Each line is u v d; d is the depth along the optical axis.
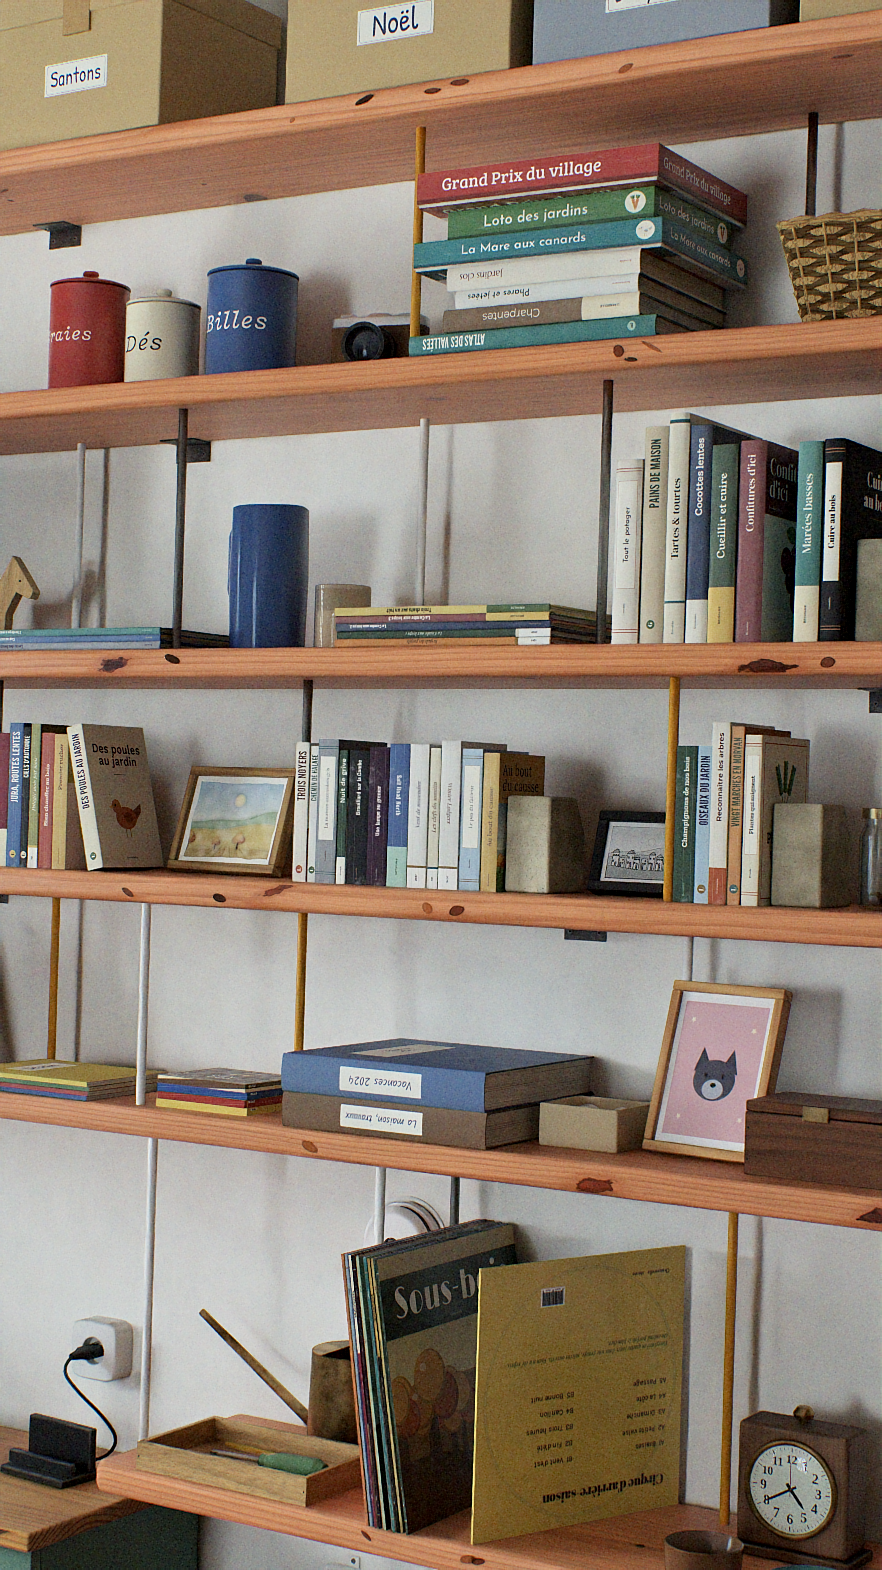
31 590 3.285
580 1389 2.794
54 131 3.151
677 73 2.658
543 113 2.824
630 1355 2.839
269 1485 2.855
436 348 2.818
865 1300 2.783
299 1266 3.213
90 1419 3.401
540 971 3.025
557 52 2.745
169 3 3.061
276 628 3.045
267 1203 3.244
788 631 2.669
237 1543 3.258
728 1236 2.813
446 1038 3.097
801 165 2.859
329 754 2.923
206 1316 3.205
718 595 2.627
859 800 2.801
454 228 2.841
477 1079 2.758
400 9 2.860
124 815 3.157
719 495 2.630
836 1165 2.572
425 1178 3.110
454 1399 2.854
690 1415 2.899
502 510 3.070
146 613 3.380
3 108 3.205
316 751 2.938
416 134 2.899
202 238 3.342
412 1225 3.071
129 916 3.384
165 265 3.376
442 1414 2.828
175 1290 3.325
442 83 2.815
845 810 2.810
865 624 2.574
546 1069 2.883
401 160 3.050
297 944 2.965
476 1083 2.758
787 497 2.658
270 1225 3.241
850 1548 2.652
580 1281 2.792
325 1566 3.160
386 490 3.167
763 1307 2.851
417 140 2.896
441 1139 2.782
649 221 2.680
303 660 2.902
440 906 2.790
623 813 2.809
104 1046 3.403
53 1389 3.439
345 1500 2.859
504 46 2.781
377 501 3.174
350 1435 3.022
